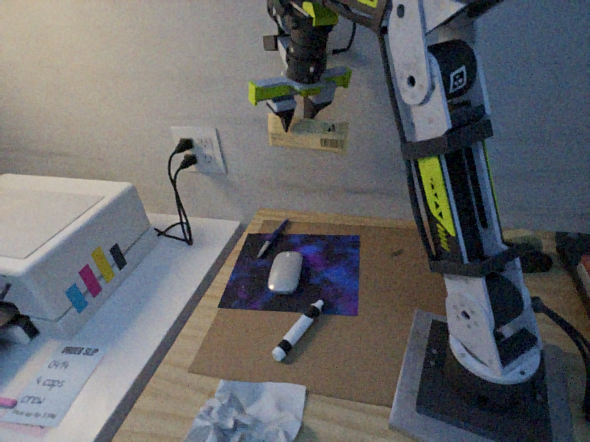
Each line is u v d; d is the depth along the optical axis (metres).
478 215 0.431
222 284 0.710
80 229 0.700
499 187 0.723
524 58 0.591
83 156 0.994
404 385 0.497
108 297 0.785
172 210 1.020
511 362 0.416
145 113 0.856
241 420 0.460
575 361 0.519
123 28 0.750
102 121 0.906
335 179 0.816
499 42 0.588
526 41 0.578
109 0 0.725
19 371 0.657
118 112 0.876
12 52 0.862
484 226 0.429
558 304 0.599
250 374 0.549
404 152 0.398
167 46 0.746
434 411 0.452
